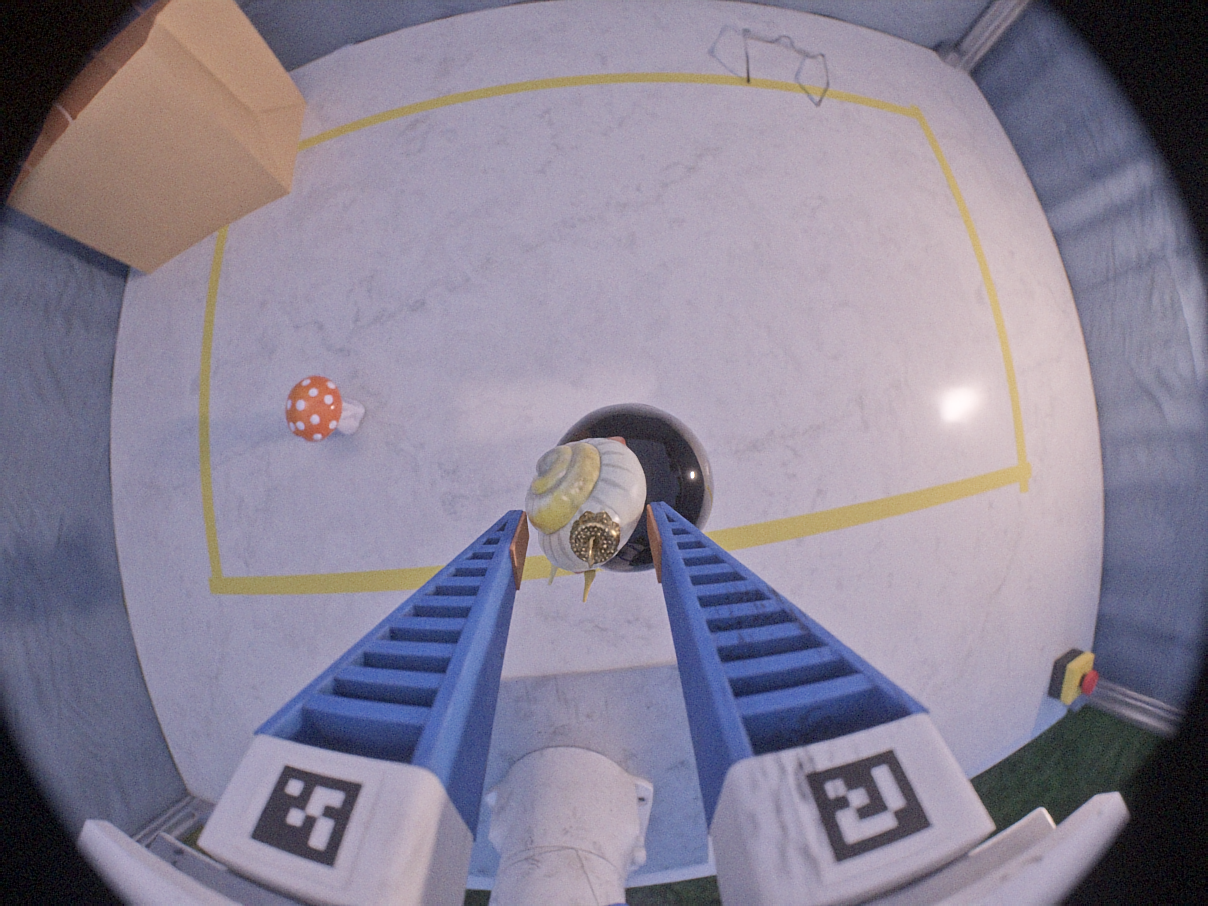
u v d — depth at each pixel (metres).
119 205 0.295
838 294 0.450
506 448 0.445
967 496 0.439
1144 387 0.328
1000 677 0.426
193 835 1.123
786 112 0.462
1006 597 0.432
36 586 0.266
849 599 0.435
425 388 0.448
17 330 0.243
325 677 0.063
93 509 0.402
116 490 0.446
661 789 0.418
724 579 0.095
